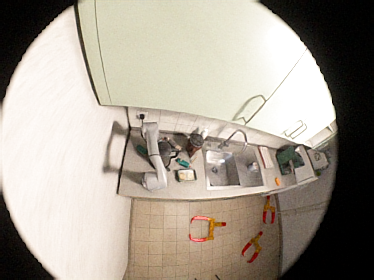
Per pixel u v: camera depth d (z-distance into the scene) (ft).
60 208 0.671
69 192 0.835
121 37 0.621
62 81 0.594
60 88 0.597
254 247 4.240
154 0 0.388
